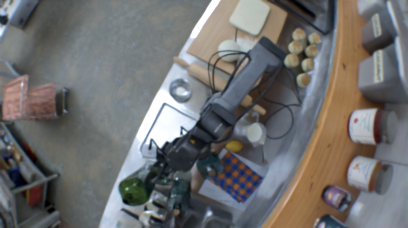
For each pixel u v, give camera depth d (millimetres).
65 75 1647
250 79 370
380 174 160
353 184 229
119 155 1614
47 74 1650
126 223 689
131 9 1674
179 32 1660
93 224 1580
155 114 714
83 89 1640
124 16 1671
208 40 722
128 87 1639
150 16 1669
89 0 1687
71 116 1629
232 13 728
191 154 317
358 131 226
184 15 1668
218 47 721
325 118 267
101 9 1678
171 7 1672
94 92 1638
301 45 676
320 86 662
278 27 726
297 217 260
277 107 729
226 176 713
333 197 216
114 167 1609
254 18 702
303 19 765
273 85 733
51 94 1441
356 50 273
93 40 1661
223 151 721
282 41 729
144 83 1640
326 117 267
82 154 1614
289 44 716
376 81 201
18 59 1665
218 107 342
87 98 1636
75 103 1634
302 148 623
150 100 1634
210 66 736
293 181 275
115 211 711
